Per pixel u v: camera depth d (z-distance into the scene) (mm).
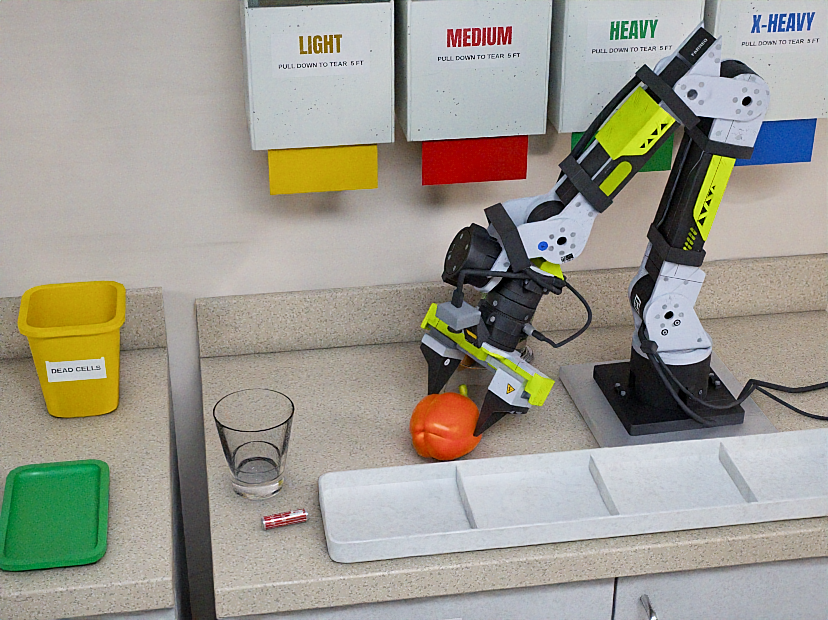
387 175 1803
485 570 1483
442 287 1861
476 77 1633
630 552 1503
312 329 1859
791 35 1671
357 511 1551
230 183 1774
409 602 1515
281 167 1656
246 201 1789
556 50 1663
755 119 1545
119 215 1771
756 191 1898
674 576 1557
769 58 1681
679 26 1643
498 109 1656
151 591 1427
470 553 1492
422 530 1521
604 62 1650
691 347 1663
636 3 1623
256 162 1767
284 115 1618
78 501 1532
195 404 1913
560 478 1607
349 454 1656
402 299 1859
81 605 1422
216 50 1693
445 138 1662
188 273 1822
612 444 1644
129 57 1680
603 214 1878
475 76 1633
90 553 1436
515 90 1648
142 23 1664
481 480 1601
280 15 1564
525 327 1607
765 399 1765
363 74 1610
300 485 1601
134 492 1554
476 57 1622
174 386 1895
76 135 1714
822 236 1947
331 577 1458
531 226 1552
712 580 1568
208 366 1834
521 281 1588
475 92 1642
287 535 1519
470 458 1649
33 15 1640
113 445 1635
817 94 1712
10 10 1633
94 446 1634
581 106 1671
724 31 1656
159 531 1492
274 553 1492
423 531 1519
